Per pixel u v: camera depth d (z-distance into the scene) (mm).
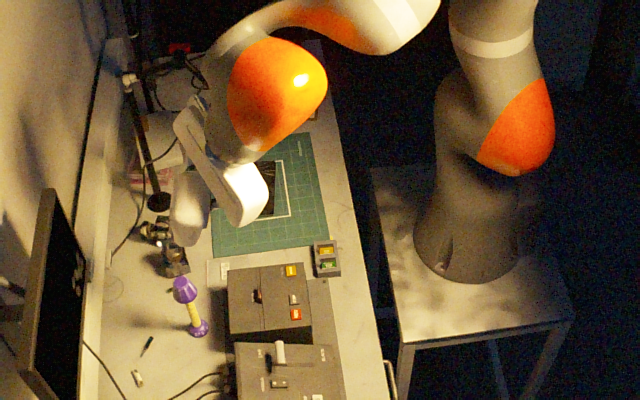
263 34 926
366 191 2607
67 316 1008
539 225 1429
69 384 962
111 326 1371
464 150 1240
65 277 1026
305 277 1344
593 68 3017
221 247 1495
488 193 1320
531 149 1148
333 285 1427
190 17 2893
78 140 1593
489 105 1112
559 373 2077
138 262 1477
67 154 1493
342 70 3075
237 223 1061
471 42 1037
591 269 2333
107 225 1529
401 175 1644
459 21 1027
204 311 1393
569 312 1378
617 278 2301
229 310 1298
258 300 1324
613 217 2482
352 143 2773
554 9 2576
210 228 1534
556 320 1371
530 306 1394
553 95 2940
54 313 949
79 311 1074
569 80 2865
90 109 1729
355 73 3059
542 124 1132
